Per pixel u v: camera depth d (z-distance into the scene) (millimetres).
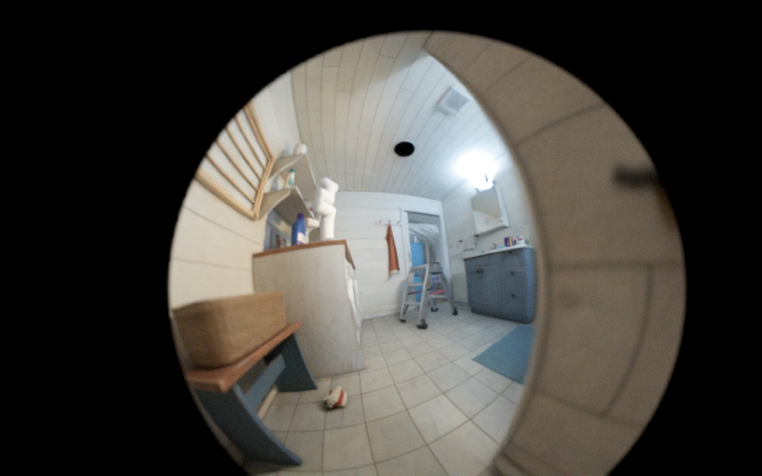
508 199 1450
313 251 643
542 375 140
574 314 106
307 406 393
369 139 941
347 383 642
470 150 1261
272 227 609
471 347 990
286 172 534
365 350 1081
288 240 906
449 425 380
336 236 1837
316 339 658
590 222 74
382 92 386
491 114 107
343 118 550
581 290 97
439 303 2879
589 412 57
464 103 537
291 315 582
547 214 118
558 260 120
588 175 54
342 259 734
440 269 1730
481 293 1659
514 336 1009
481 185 1761
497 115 104
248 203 283
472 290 1807
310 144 677
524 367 609
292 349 490
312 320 651
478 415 404
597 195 55
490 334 1152
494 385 557
